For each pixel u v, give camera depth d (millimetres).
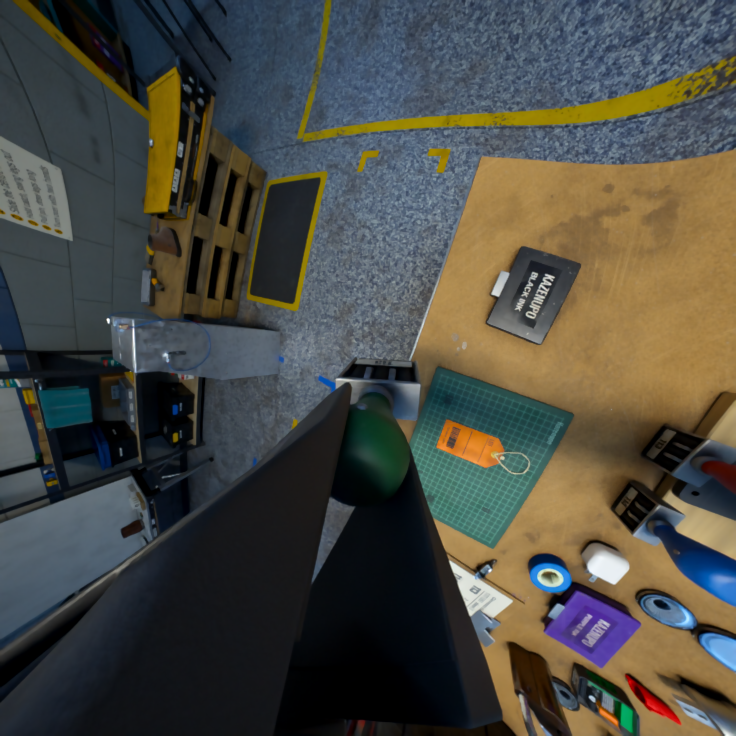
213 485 2315
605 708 273
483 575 328
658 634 241
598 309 238
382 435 68
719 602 216
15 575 1399
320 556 1645
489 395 306
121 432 1633
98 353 1489
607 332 237
